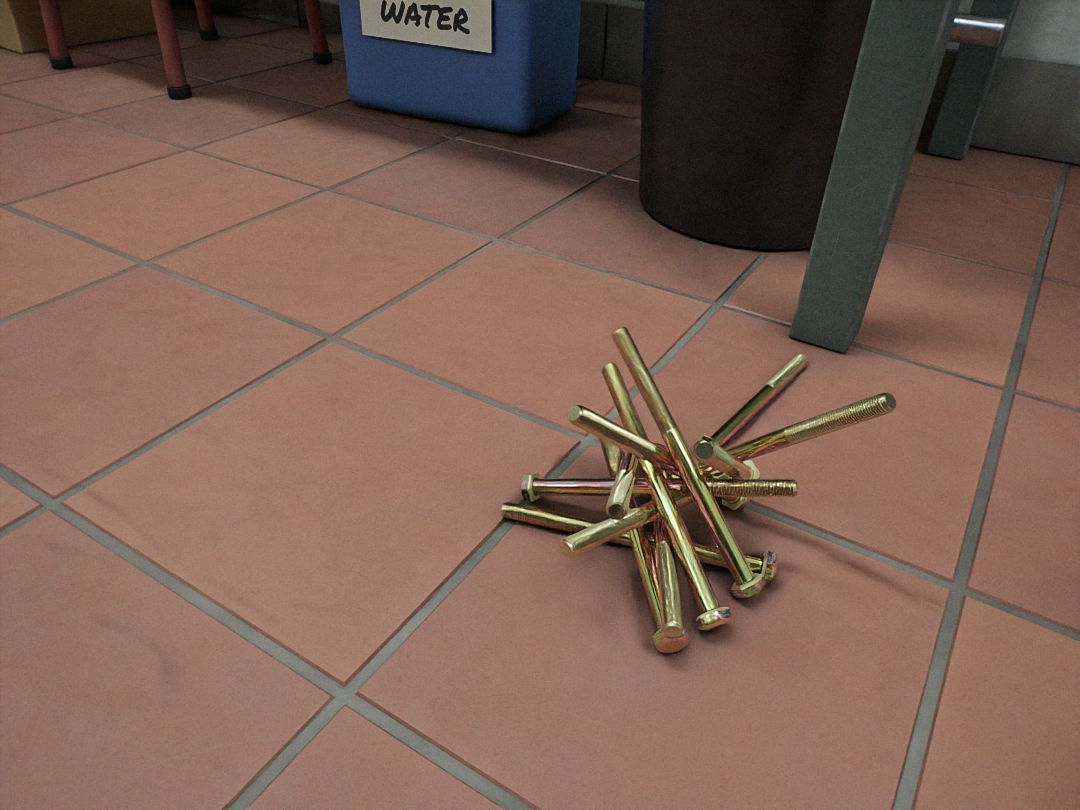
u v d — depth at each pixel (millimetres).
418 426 463
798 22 558
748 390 503
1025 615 362
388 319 563
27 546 378
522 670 329
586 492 391
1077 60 843
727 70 594
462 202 747
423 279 616
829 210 499
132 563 373
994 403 499
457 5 848
